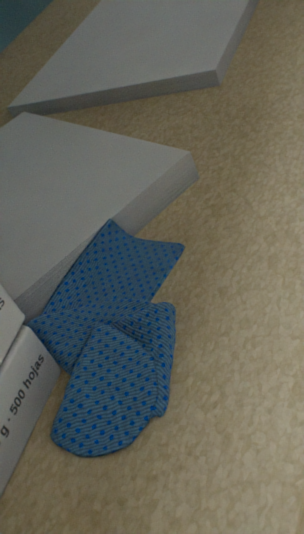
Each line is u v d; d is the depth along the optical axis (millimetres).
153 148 546
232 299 414
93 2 1080
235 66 686
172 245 474
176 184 522
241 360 373
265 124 570
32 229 513
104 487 339
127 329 410
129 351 388
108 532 318
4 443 359
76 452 359
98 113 718
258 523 295
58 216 514
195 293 431
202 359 384
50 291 467
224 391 360
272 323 387
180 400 366
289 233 445
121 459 349
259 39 719
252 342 381
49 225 508
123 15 899
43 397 397
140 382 368
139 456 347
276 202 477
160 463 339
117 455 352
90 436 361
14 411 369
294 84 609
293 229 447
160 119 652
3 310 367
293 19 728
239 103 618
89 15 958
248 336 385
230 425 341
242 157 542
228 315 405
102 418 364
